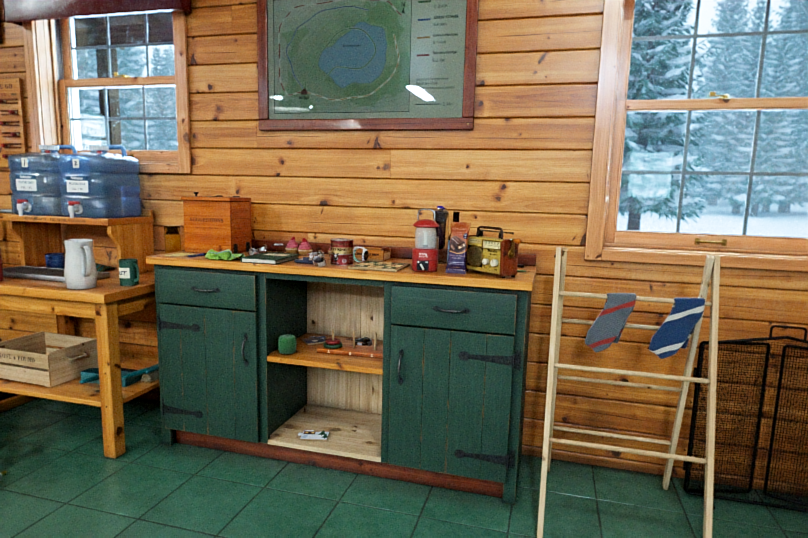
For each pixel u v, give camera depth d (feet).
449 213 7.765
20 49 9.342
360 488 6.959
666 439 7.410
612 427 7.579
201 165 8.723
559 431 7.787
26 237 8.928
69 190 8.197
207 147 8.655
